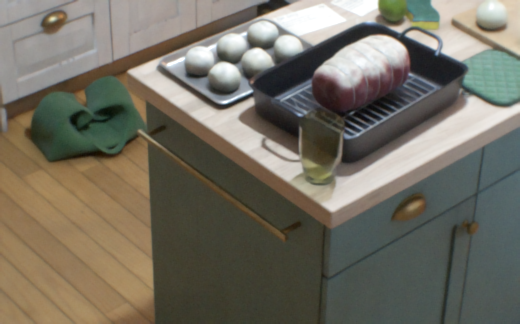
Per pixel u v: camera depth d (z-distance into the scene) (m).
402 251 2.720
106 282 3.638
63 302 3.565
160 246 3.088
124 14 4.358
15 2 4.033
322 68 2.628
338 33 2.835
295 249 2.623
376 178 2.513
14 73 4.152
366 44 2.684
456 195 2.766
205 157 2.767
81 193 3.987
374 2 3.122
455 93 2.716
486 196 2.857
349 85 2.597
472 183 2.789
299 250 2.613
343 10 3.087
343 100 2.603
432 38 2.979
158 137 2.896
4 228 3.836
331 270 2.567
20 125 4.299
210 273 2.943
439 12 3.085
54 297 3.581
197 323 3.087
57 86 4.423
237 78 2.754
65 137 4.080
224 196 2.644
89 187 4.014
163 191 2.973
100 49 4.357
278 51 2.850
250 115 2.695
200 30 4.774
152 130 2.836
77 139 4.097
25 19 4.084
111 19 4.329
